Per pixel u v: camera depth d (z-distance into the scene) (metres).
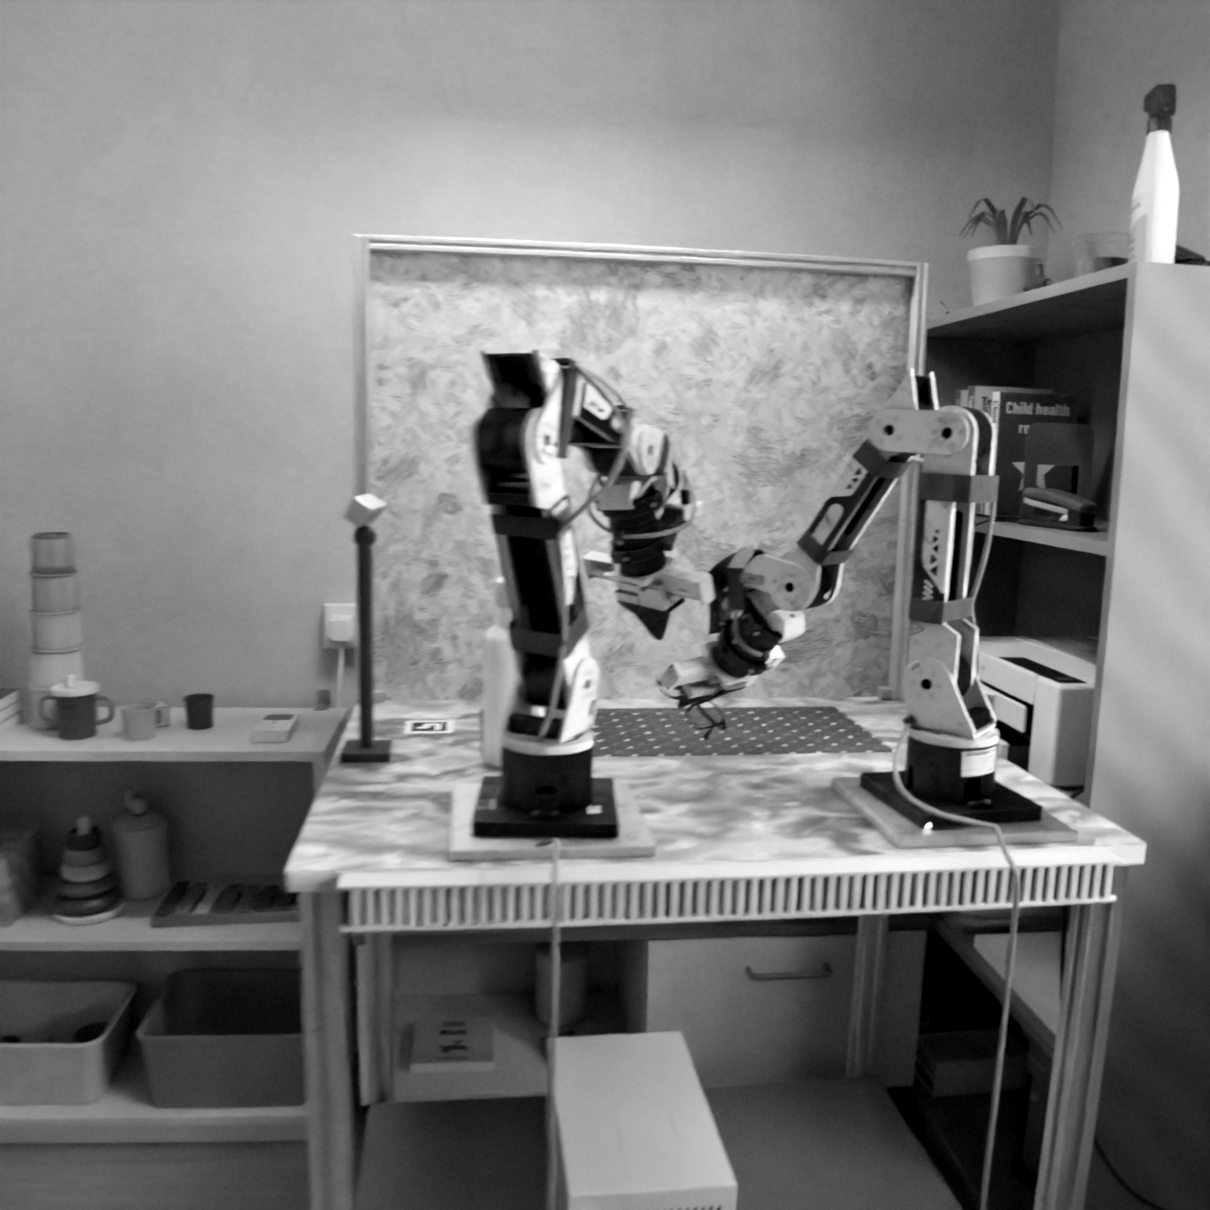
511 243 1.482
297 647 2.034
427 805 1.121
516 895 0.941
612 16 1.924
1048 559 2.010
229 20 1.857
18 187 1.861
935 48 1.992
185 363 1.937
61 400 1.923
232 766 2.022
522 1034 1.991
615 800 1.072
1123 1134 1.435
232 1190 1.718
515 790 1.035
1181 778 1.362
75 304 1.901
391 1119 1.573
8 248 1.874
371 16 1.882
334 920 0.962
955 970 2.239
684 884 0.957
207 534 1.986
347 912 0.924
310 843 1.004
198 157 1.887
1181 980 1.408
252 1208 1.678
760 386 1.575
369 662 1.271
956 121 2.017
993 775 1.098
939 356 2.042
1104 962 1.073
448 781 1.203
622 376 1.548
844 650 1.652
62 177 1.867
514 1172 1.462
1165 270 1.261
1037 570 2.051
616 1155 1.293
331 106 1.898
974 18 1.991
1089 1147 1.104
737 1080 1.824
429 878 0.939
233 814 2.036
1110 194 1.847
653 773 1.252
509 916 0.940
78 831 1.831
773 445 1.591
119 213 1.886
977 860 1.006
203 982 2.043
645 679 1.619
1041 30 2.007
